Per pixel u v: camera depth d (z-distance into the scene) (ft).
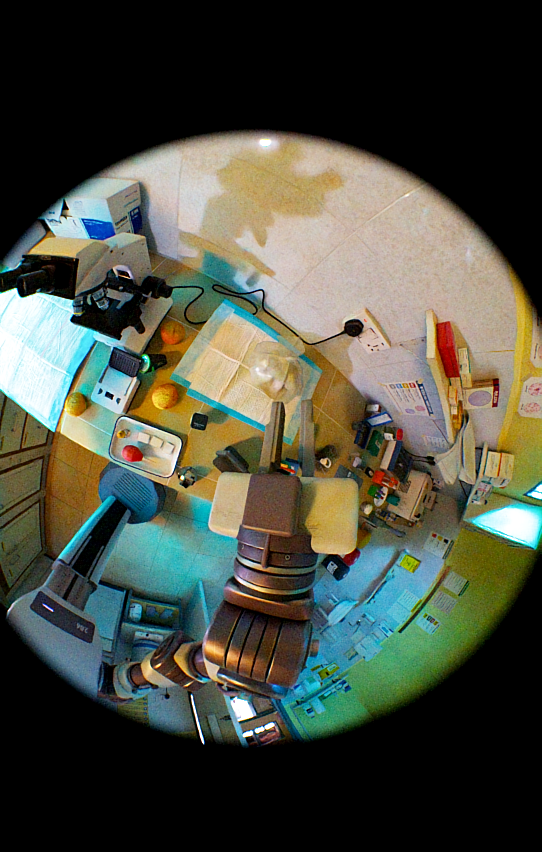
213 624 0.243
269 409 1.821
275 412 0.537
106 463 3.525
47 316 0.745
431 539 4.153
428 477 2.717
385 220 0.321
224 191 0.421
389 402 2.147
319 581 7.592
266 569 0.282
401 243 0.399
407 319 0.888
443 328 0.602
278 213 0.553
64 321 0.872
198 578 4.909
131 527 3.923
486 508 1.744
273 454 0.472
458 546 3.026
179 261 1.200
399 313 0.892
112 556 3.708
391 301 0.844
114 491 3.006
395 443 2.687
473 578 1.843
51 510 2.816
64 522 3.020
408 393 1.687
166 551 4.388
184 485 1.431
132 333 1.061
